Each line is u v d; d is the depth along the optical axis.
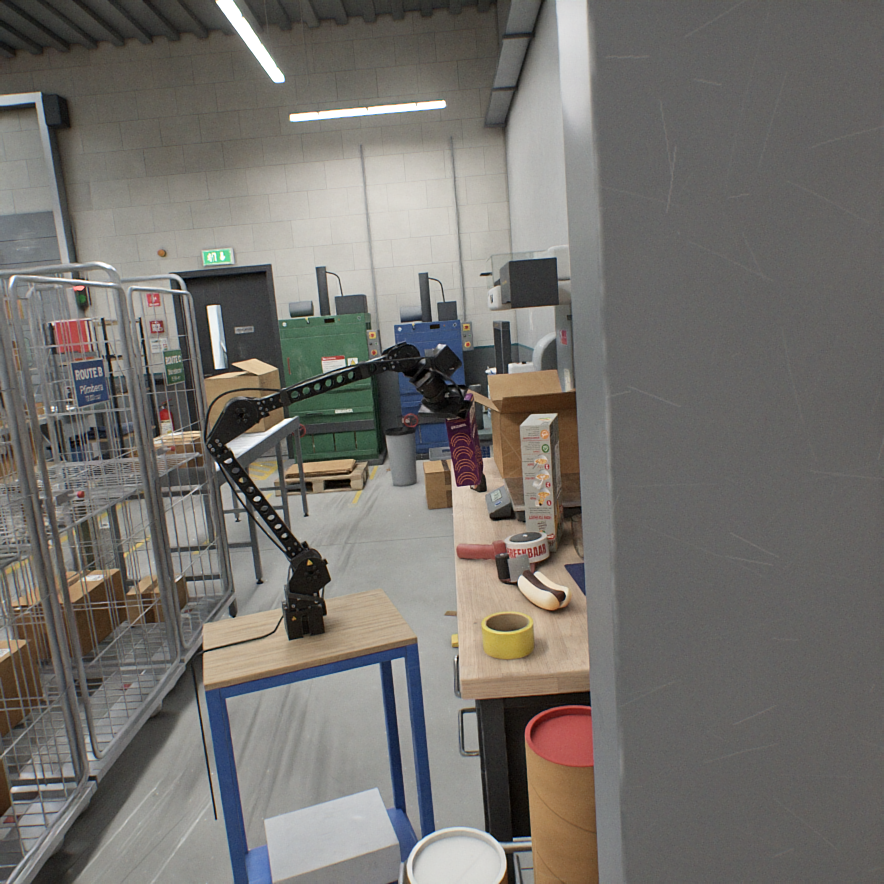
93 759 2.248
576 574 1.572
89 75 7.559
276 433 4.862
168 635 2.830
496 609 1.427
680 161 0.183
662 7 0.177
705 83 0.180
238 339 8.231
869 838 0.217
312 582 1.615
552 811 0.975
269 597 4.015
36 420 2.012
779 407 0.194
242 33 4.650
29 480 1.959
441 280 7.892
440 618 3.547
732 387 0.193
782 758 0.212
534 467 1.709
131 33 7.219
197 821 2.202
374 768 2.394
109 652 3.467
